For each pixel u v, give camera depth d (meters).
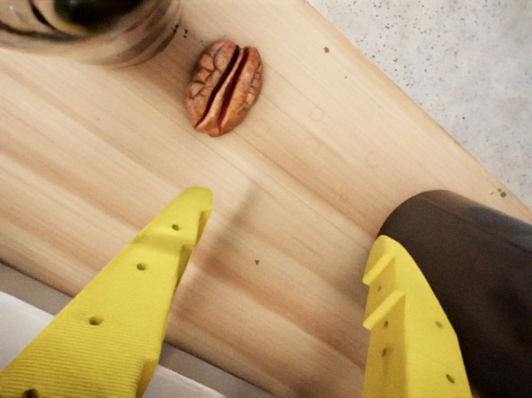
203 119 0.119
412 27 1.143
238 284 0.135
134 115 0.121
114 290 0.055
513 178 1.290
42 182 0.117
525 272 0.091
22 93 0.113
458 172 0.151
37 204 0.117
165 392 0.118
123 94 0.119
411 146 0.145
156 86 0.121
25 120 0.114
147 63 0.120
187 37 0.122
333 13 1.082
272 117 0.131
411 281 0.081
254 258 0.135
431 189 0.149
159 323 0.054
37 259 0.119
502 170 1.276
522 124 1.274
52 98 0.115
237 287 0.135
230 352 0.137
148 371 0.051
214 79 0.116
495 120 1.248
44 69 0.114
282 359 0.142
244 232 0.134
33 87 0.114
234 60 0.120
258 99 0.129
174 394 0.119
